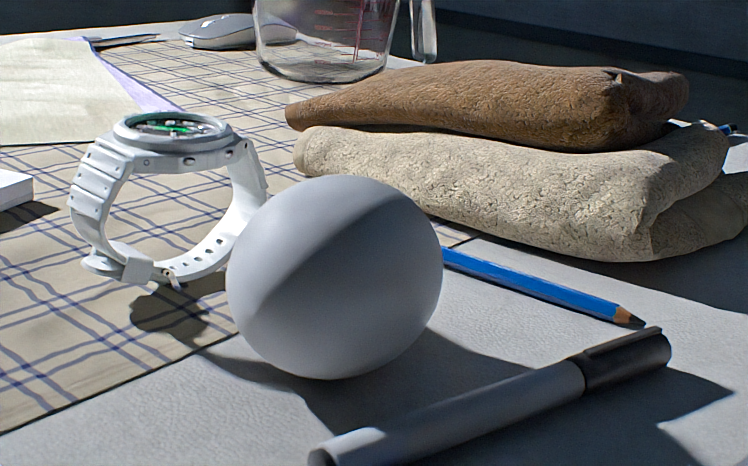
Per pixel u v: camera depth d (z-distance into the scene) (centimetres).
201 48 80.4
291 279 25.5
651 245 37.5
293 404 27.8
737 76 492.8
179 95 63.6
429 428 25.0
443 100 45.0
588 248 38.5
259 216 27.4
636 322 33.8
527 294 36.3
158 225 40.6
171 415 26.8
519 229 40.0
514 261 39.5
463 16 603.9
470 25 601.7
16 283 34.2
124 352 29.9
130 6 601.7
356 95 47.8
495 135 44.2
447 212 42.0
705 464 26.2
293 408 27.6
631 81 42.9
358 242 26.0
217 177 47.3
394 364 30.4
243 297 26.1
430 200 42.4
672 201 39.0
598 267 39.4
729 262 40.9
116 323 31.7
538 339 32.8
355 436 24.1
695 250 41.2
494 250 40.5
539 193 39.2
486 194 40.6
